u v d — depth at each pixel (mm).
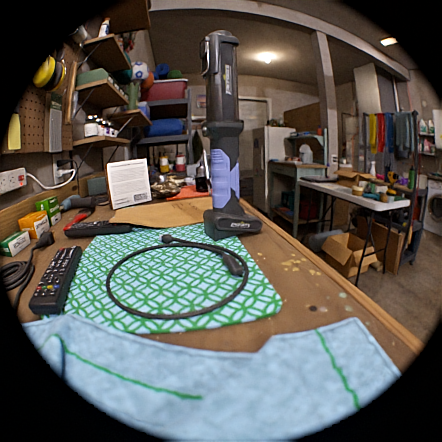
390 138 1535
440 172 2294
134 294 198
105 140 748
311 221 2563
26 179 395
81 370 91
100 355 112
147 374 106
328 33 1884
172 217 448
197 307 185
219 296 202
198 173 697
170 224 401
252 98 4852
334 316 162
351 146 4106
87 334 129
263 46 2984
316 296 195
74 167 742
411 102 2599
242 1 1566
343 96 4623
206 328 162
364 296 180
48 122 439
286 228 2919
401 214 1536
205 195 683
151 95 1879
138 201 597
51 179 550
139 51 1851
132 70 1153
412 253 1574
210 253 294
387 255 1603
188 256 286
